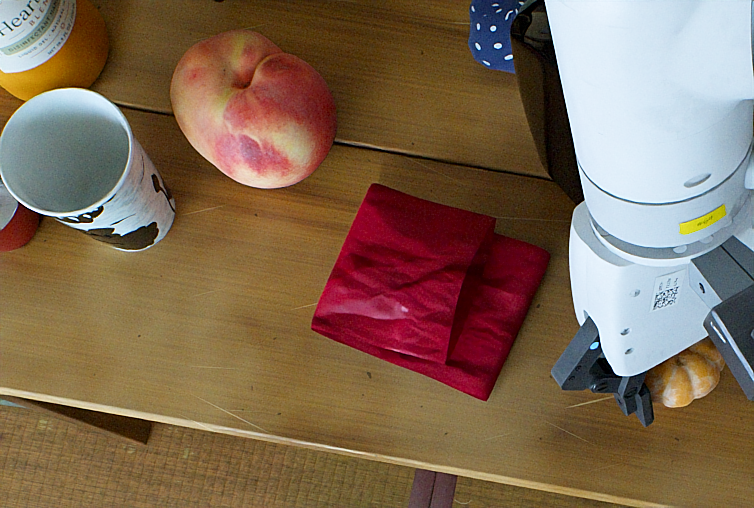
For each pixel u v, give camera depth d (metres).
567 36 0.331
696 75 0.329
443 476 1.303
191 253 0.616
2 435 1.313
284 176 0.578
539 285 0.613
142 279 0.614
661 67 0.326
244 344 0.609
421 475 1.303
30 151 0.556
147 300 0.613
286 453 1.309
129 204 0.556
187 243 0.617
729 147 0.374
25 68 0.585
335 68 0.633
